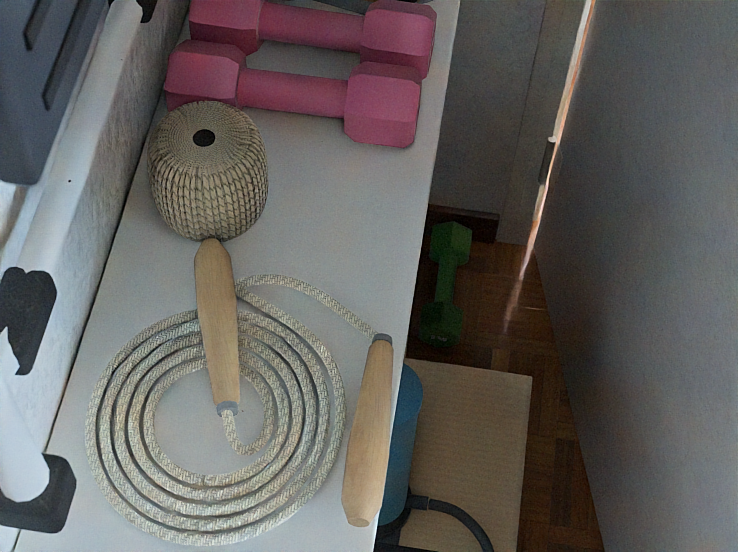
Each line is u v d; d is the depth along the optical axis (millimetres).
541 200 1919
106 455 723
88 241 760
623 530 1569
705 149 1170
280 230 818
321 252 810
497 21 1548
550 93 1637
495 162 1784
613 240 1496
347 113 827
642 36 1321
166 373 759
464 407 1415
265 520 706
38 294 585
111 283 792
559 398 1801
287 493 714
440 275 1859
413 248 814
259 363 758
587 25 2194
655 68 1289
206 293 762
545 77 1613
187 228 789
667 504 1383
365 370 750
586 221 1609
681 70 1214
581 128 1592
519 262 1923
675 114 1242
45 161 431
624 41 1383
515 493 1362
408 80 823
